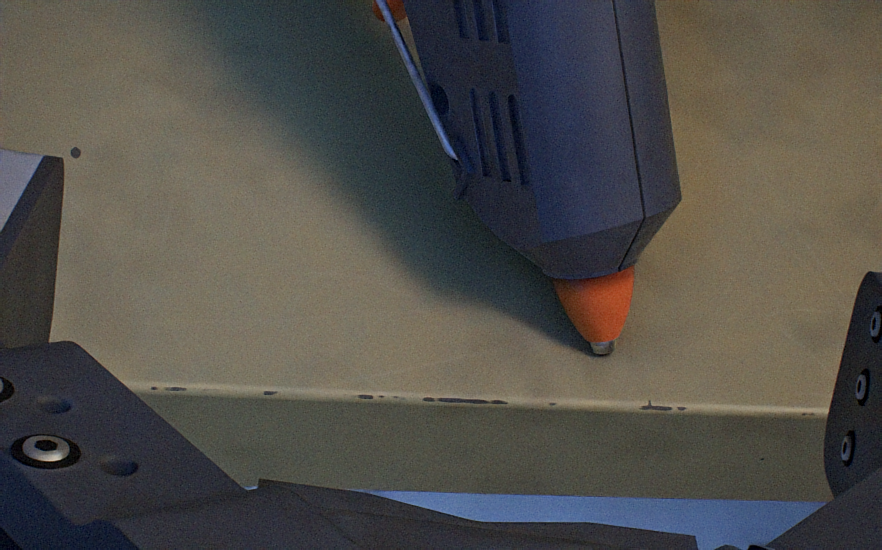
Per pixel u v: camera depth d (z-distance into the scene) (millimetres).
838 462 206
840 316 421
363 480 405
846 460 202
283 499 124
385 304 399
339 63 437
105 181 404
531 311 405
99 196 401
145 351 380
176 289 391
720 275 422
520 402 391
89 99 416
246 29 438
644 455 409
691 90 454
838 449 206
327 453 397
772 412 403
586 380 397
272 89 428
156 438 134
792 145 450
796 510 630
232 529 119
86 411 136
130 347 380
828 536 135
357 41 442
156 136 414
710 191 436
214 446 391
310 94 430
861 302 205
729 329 413
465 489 412
